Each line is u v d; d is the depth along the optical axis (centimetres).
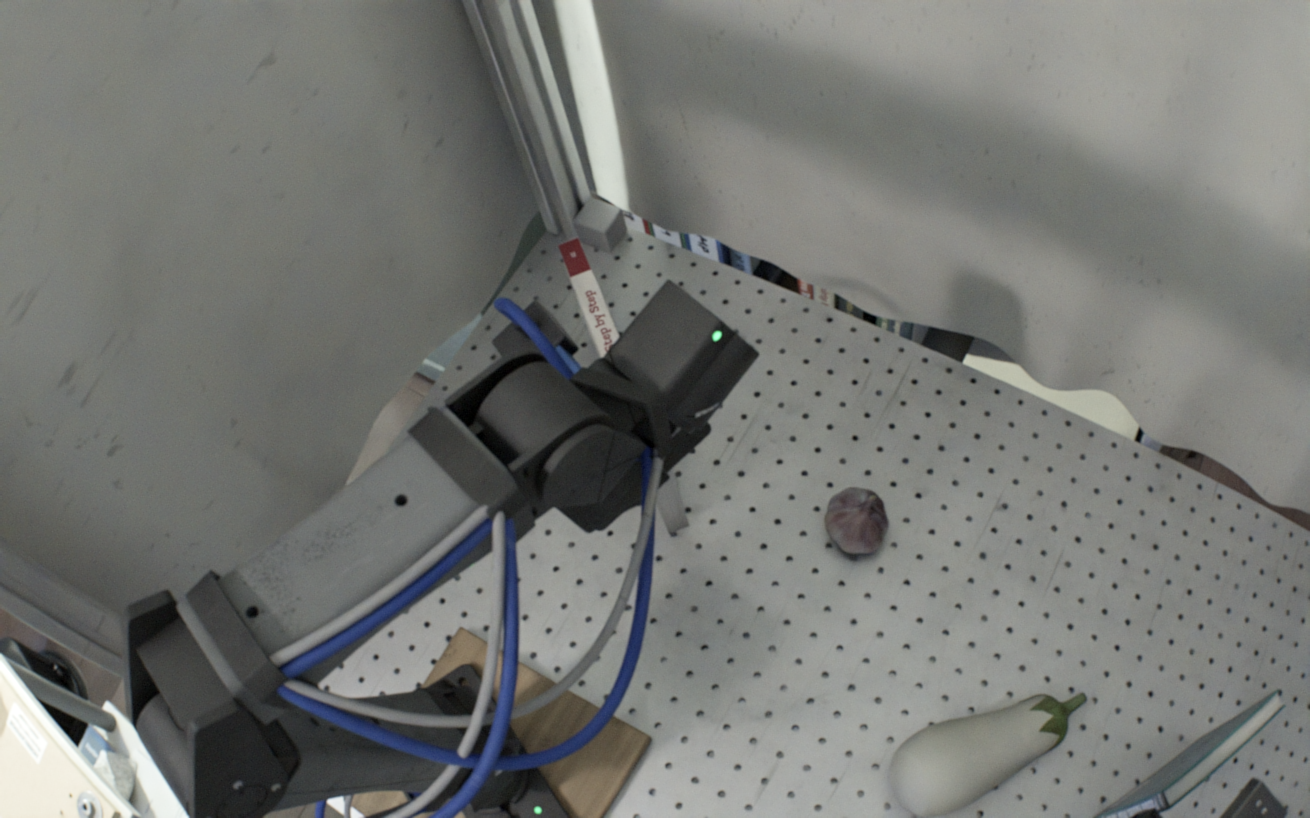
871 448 91.6
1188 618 78.7
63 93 52.1
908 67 68.6
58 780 95.6
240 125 68.2
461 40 86.0
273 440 84.6
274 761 45.8
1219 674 75.5
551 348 59.5
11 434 58.6
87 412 63.3
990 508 87.1
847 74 73.5
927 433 91.4
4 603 54.5
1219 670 75.7
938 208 80.6
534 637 87.9
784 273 147.9
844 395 94.5
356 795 81.4
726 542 89.5
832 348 97.0
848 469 91.0
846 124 78.4
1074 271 76.3
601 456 51.1
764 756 80.2
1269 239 58.5
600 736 81.4
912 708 80.0
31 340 56.0
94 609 64.1
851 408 93.8
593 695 84.7
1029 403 91.2
